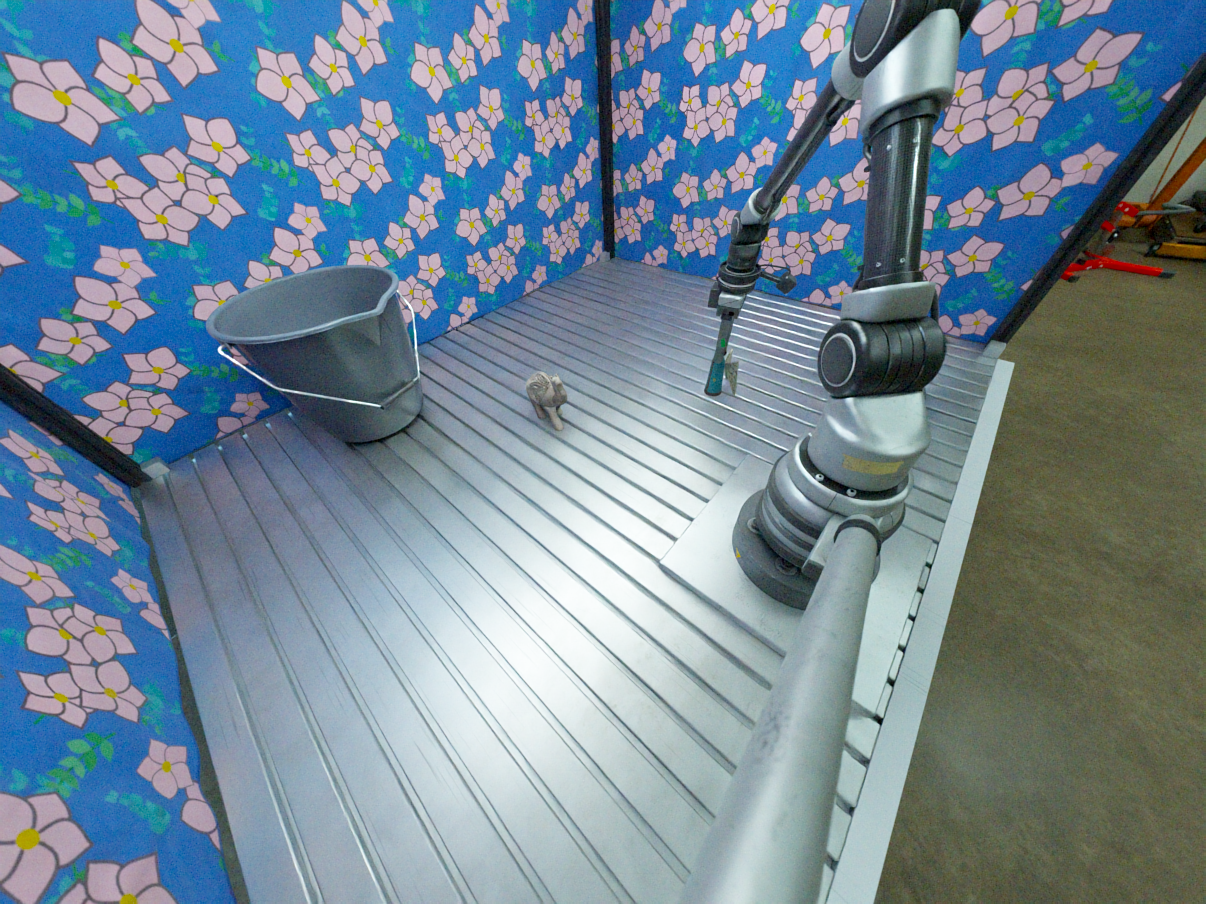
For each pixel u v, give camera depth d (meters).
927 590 0.513
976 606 1.223
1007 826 0.881
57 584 0.434
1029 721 1.012
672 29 0.969
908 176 0.304
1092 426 1.735
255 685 0.482
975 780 0.939
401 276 0.968
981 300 0.868
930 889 0.823
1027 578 1.275
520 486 0.687
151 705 0.433
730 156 1.040
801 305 1.104
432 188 0.934
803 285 1.094
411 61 0.799
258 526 0.663
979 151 0.753
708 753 0.406
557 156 1.144
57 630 0.395
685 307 1.144
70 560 0.482
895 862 0.853
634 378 0.901
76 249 0.601
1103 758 0.952
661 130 1.117
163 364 0.728
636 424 0.785
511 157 1.047
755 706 0.432
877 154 0.316
